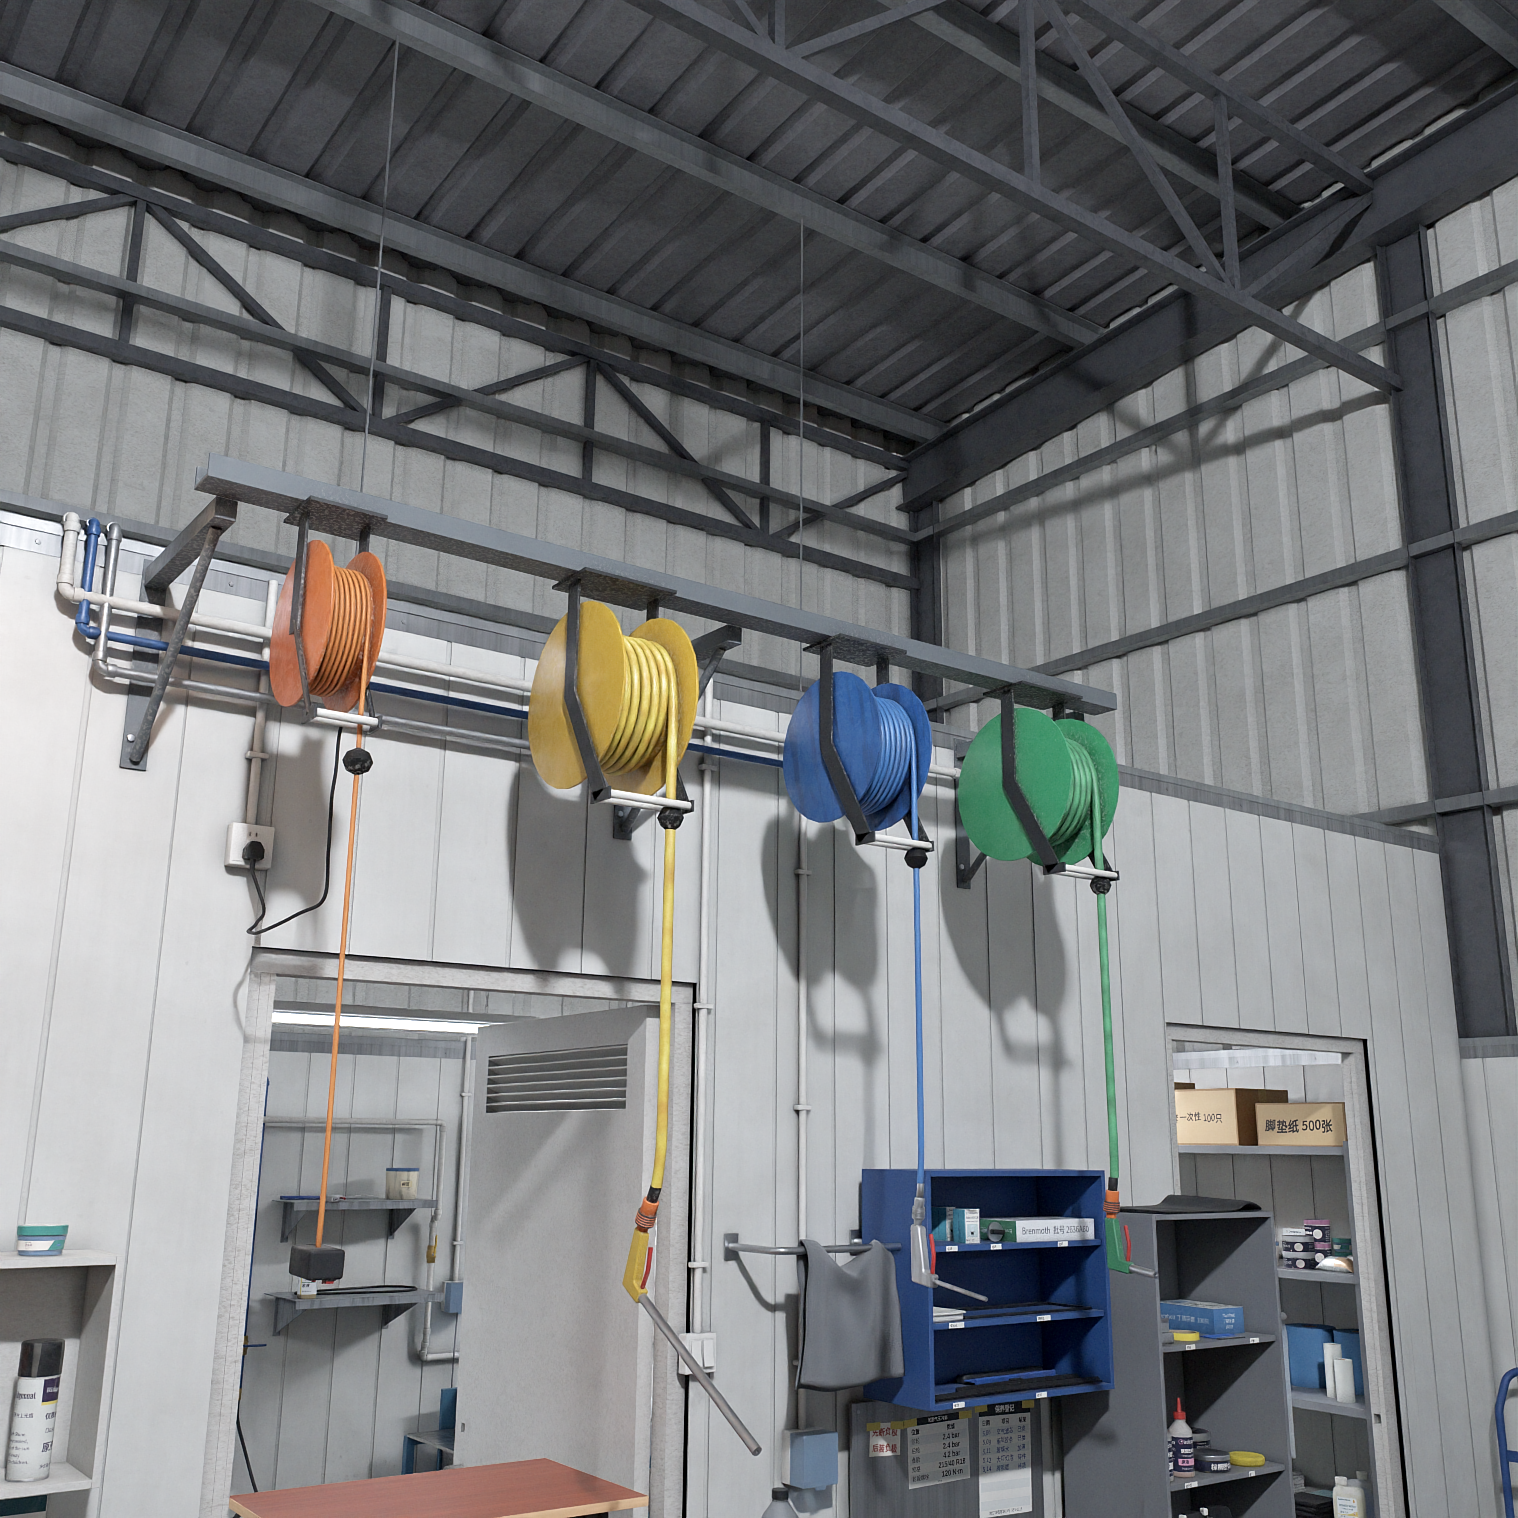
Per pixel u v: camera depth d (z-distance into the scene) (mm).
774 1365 3647
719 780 3889
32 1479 2531
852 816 3342
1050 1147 4335
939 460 8667
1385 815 6110
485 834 3460
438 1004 6546
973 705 8293
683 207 6870
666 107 6295
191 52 5896
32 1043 2820
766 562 8158
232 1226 2986
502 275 7185
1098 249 7306
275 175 6574
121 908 2960
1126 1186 4490
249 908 3108
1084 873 3655
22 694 2928
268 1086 5971
